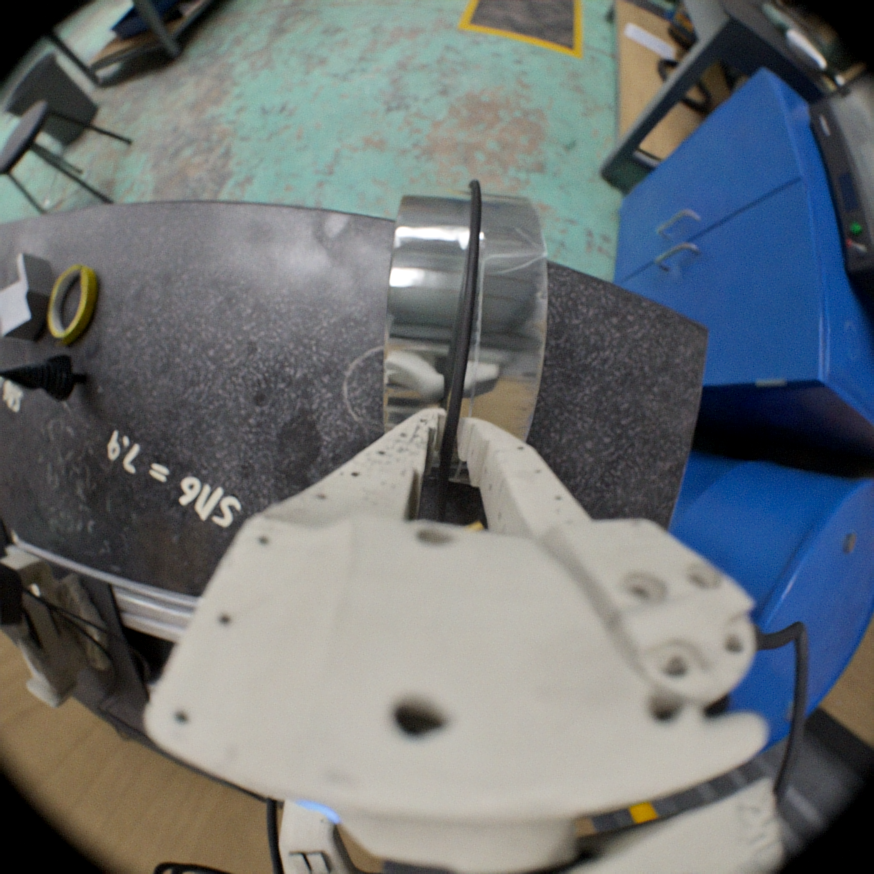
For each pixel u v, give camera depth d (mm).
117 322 229
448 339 112
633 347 251
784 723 369
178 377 235
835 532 341
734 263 532
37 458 228
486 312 111
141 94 999
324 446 243
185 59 1002
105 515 236
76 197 1019
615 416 252
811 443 678
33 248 213
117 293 227
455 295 110
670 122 956
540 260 112
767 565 381
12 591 123
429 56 1089
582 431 252
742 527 474
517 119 1126
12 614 117
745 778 414
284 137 1085
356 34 1060
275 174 1094
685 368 254
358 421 244
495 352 114
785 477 493
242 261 234
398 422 125
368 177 1114
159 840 141
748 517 478
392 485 69
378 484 68
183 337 234
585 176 1150
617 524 50
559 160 1143
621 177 1157
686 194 695
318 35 1049
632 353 251
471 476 99
